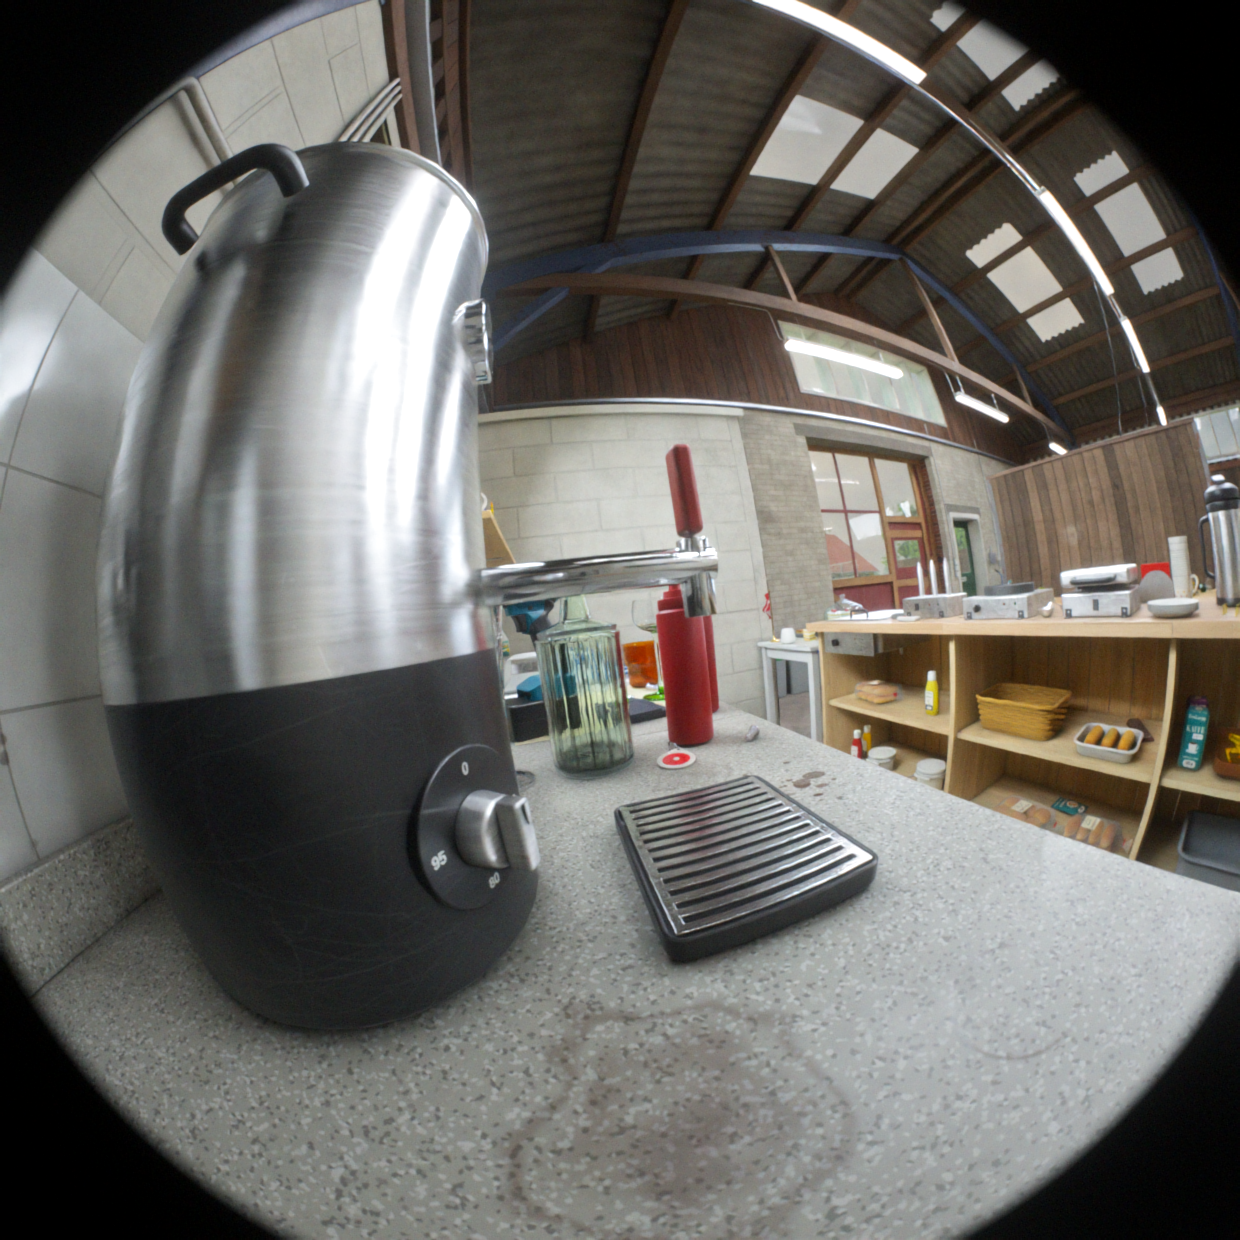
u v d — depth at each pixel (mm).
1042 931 72
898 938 115
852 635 1699
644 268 3198
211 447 73
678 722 445
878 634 1589
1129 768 439
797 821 215
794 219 2716
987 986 66
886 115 921
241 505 81
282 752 87
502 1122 56
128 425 57
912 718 1415
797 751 371
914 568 5306
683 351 4252
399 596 124
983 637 1178
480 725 160
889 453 5053
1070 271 1615
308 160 63
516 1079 77
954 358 3346
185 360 62
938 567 5383
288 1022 65
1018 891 102
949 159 1324
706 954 138
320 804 92
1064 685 957
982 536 5304
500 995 121
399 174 98
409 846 112
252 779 79
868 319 4944
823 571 4541
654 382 4176
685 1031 99
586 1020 108
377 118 263
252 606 84
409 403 129
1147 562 1296
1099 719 738
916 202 2334
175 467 66
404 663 124
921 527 5335
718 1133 50
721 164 1866
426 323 133
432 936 110
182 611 70
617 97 1023
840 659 1985
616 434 2443
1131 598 468
